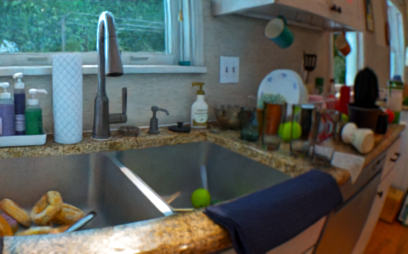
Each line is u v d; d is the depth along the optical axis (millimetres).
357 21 757
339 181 355
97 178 791
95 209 786
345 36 818
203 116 890
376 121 446
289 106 765
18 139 764
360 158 398
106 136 830
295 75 779
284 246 359
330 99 760
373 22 1237
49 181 781
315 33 1087
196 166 853
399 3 1502
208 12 961
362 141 412
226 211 335
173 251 292
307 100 762
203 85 986
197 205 718
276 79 848
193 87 979
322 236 389
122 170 655
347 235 447
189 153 846
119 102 938
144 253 292
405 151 785
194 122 900
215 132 832
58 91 785
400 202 711
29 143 773
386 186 538
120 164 698
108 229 352
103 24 774
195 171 854
